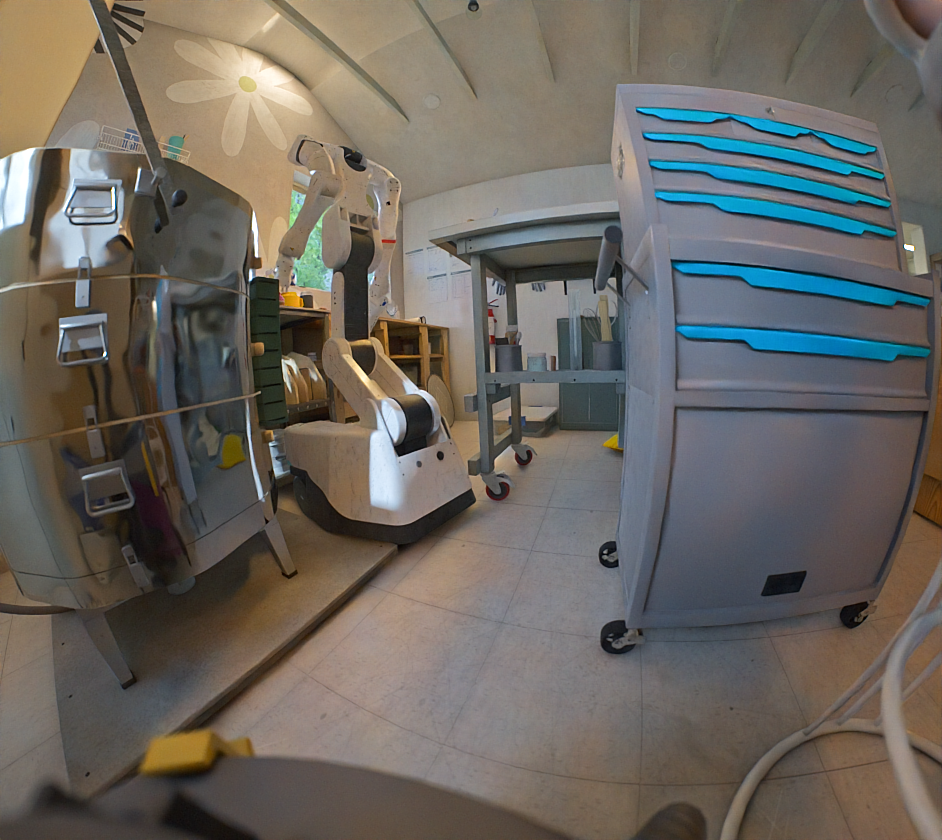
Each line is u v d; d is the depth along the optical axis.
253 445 0.564
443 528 1.050
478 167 2.378
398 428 0.903
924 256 1.017
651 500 0.419
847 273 0.256
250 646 0.430
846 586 0.320
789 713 0.231
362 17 0.941
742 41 0.739
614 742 0.303
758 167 0.312
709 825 0.133
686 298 0.367
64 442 0.202
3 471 0.132
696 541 0.416
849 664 0.244
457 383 3.024
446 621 0.618
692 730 0.283
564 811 0.208
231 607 0.524
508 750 0.316
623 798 0.209
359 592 0.706
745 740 0.227
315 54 1.146
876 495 0.287
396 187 1.199
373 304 1.608
